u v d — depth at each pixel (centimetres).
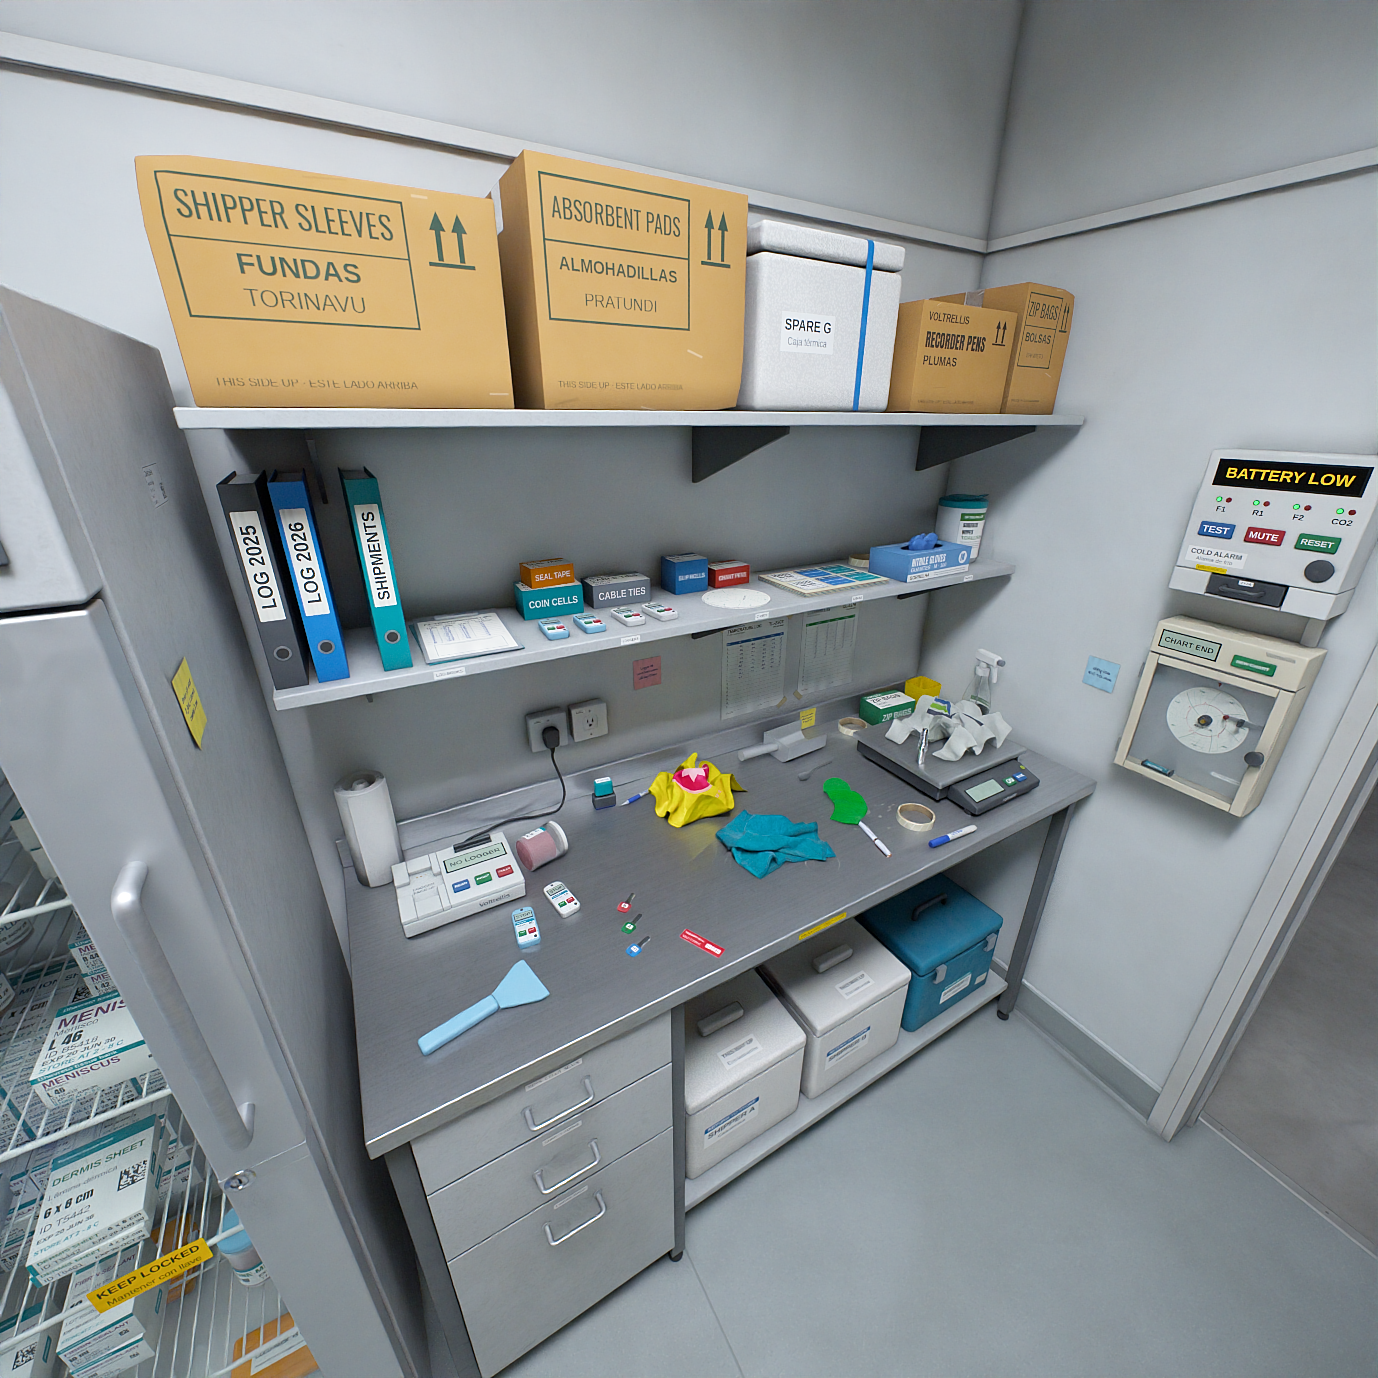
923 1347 127.0
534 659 104.8
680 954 107.4
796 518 159.3
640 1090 106.8
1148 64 123.9
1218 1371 123.7
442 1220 92.8
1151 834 153.1
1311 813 124.3
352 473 98.5
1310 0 103.6
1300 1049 187.7
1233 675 124.5
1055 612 163.2
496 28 95.6
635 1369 123.8
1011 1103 172.8
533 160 76.3
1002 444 166.7
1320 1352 126.2
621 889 121.9
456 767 135.3
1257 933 136.5
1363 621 113.2
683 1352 126.2
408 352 76.5
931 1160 159.4
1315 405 113.1
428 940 109.8
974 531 165.1
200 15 80.0
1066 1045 186.0
